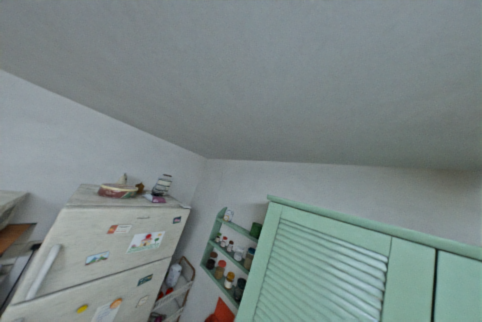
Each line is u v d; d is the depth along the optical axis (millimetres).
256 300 424
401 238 296
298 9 189
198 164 1641
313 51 235
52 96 751
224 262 988
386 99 291
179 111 595
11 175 694
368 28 190
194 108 536
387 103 300
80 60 416
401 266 273
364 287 298
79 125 846
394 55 213
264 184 1035
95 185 884
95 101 726
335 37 209
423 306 244
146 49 317
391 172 614
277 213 477
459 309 223
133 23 264
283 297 388
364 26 189
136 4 231
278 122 486
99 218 542
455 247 240
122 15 255
